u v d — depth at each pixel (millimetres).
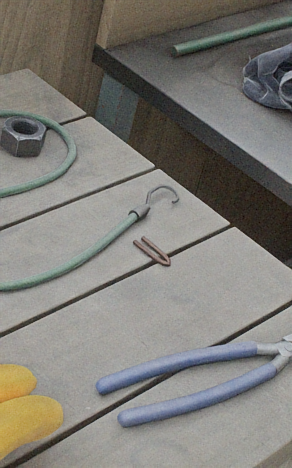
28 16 1335
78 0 1386
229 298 1060
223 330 1020
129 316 1006
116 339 977
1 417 756
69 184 1154
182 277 1070
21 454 848
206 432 910
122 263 1067
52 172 1149
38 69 1409
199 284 1067
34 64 1397
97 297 1017
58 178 1158
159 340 989
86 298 1013
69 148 1197
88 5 1406
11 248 1047
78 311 996
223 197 2014
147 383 943
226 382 945
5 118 1229
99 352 959
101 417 898
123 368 949
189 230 1136
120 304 1017
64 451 860
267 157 1290
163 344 986
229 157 1315
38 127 1183
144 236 1102
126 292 1033
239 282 1084
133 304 1021
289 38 1570
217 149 1325
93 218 1115
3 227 1076
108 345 968
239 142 1303
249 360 995
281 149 1312
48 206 1115
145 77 1380
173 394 938
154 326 1003
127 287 1039
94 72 1500
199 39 1467
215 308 1043
